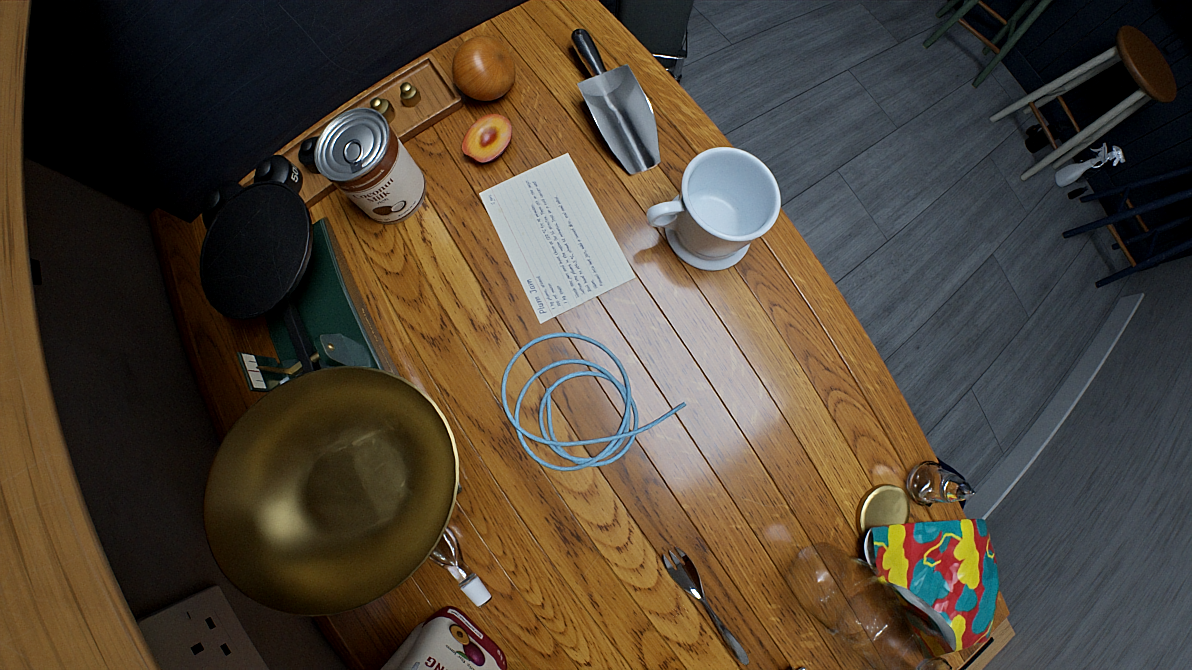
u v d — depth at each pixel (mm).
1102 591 629
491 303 458
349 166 370
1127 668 463
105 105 286
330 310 410
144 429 292
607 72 457
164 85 317
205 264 357
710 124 490
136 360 319
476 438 436
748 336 451
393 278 463
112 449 251
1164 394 866
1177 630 435
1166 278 1201
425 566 414
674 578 408
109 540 210
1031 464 1164
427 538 275
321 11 372
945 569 393
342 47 428
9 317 59
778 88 1515
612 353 445
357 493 321
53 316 244
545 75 502
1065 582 728
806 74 1529
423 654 310
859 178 1456
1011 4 1374
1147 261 1134
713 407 440
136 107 312
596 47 475
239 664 239
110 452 247
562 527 422
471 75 438
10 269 62
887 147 1480
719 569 413
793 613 403
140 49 273
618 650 400
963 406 1320
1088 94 1284
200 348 397
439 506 289
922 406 1323
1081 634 594
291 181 452
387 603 407
